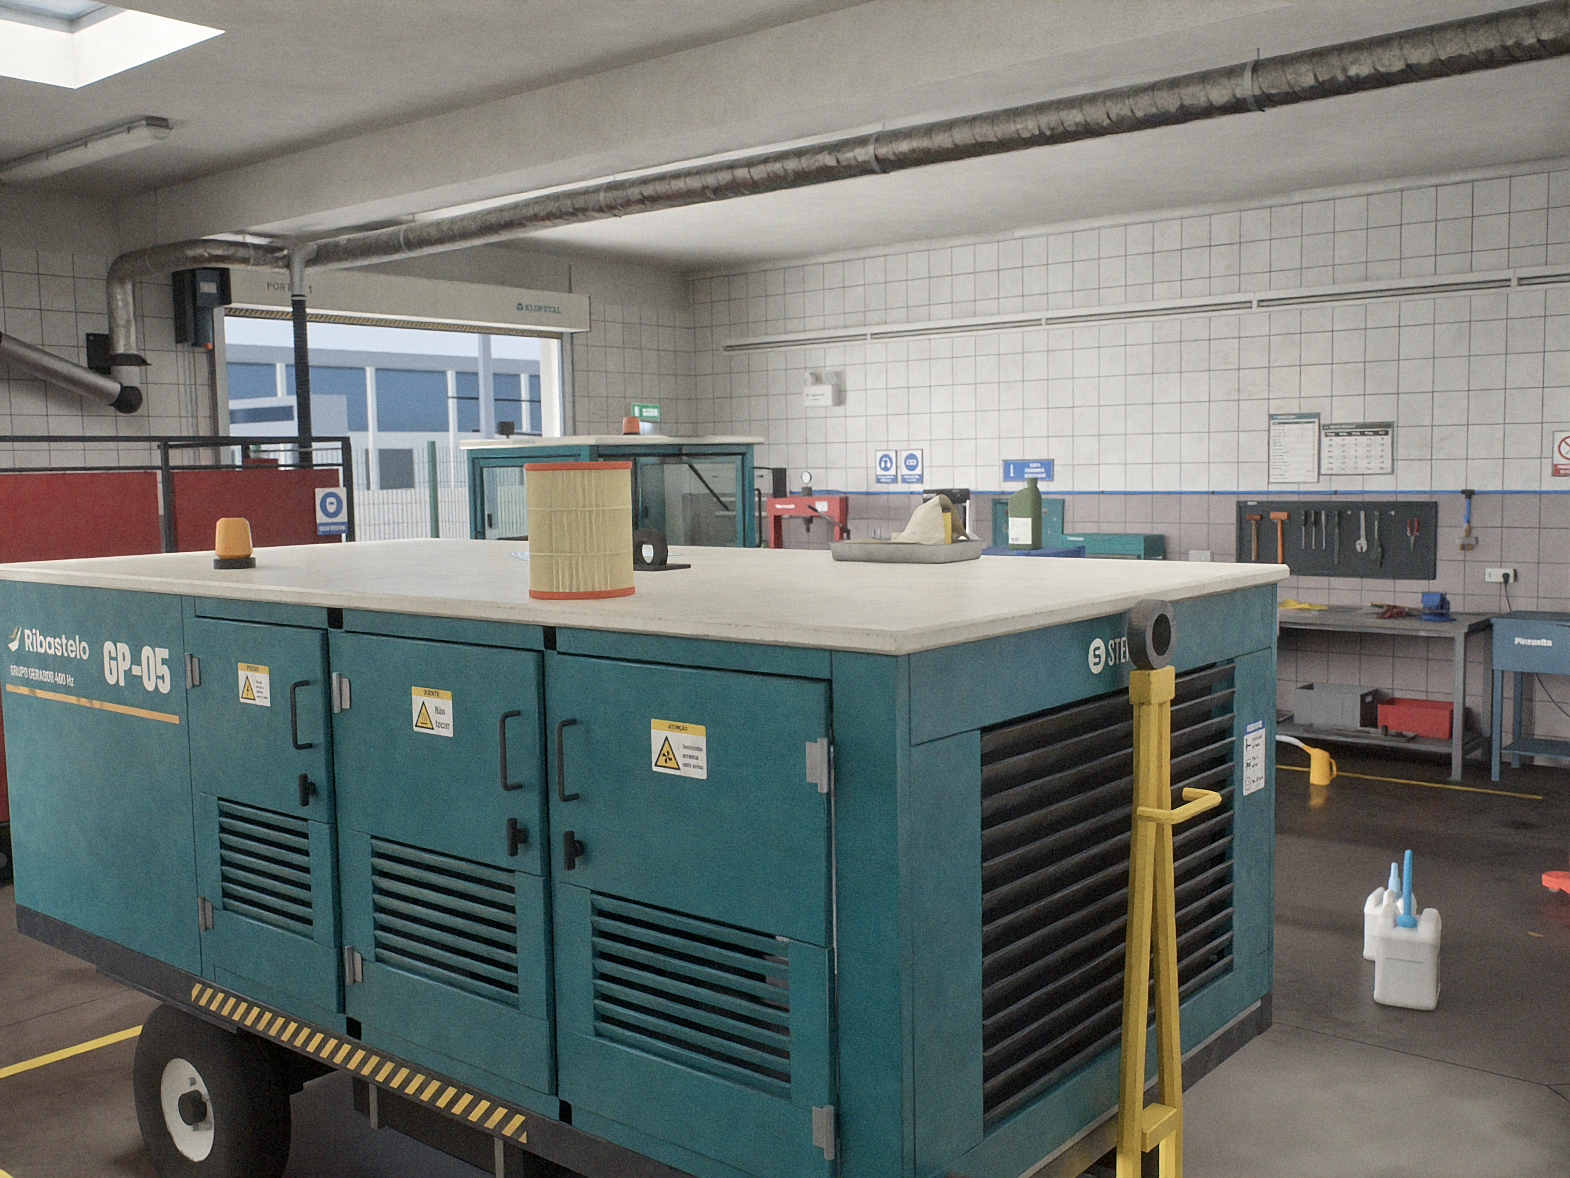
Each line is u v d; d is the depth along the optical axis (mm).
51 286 8506
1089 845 2651
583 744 2513
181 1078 3705
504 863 2675
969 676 2247
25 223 8381
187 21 5324
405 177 7007
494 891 2700
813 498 11331
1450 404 8742
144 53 5837
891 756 2119
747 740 2273
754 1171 2337
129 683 3561
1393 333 8917
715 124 5749
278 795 3144
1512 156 8224
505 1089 2752
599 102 6143
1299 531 9362
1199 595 2829
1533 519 8505
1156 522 9996
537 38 5615
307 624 3050
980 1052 2318
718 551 4012
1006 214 9875
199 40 5574
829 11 5343
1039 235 10387
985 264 10684
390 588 2971
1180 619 2809
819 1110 2235
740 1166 2355
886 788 2129
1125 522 10142
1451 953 5409
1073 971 2545
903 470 11276
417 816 2833
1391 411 8960
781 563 3494
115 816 3662
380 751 2893
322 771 3029
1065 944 2598
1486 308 8575
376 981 2965
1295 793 7991
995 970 2419
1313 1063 4458
